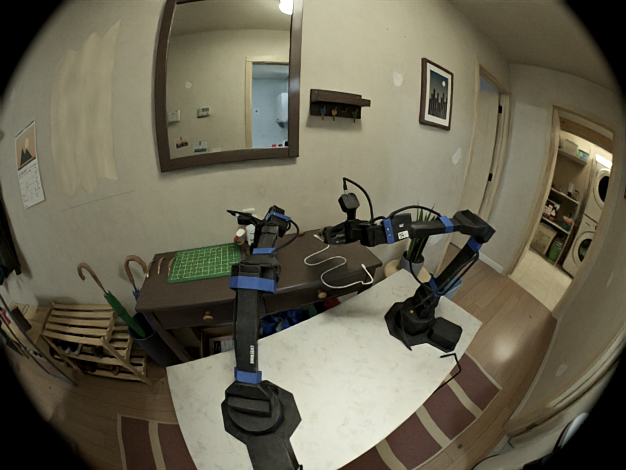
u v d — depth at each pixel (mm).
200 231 822
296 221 979
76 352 458
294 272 728
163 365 774
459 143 1178
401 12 637
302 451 276
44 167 333
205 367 470
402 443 562
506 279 1650
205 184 750
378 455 522
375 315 698
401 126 955
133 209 657
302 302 747
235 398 308
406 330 606
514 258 1568
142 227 703
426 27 711
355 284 814
